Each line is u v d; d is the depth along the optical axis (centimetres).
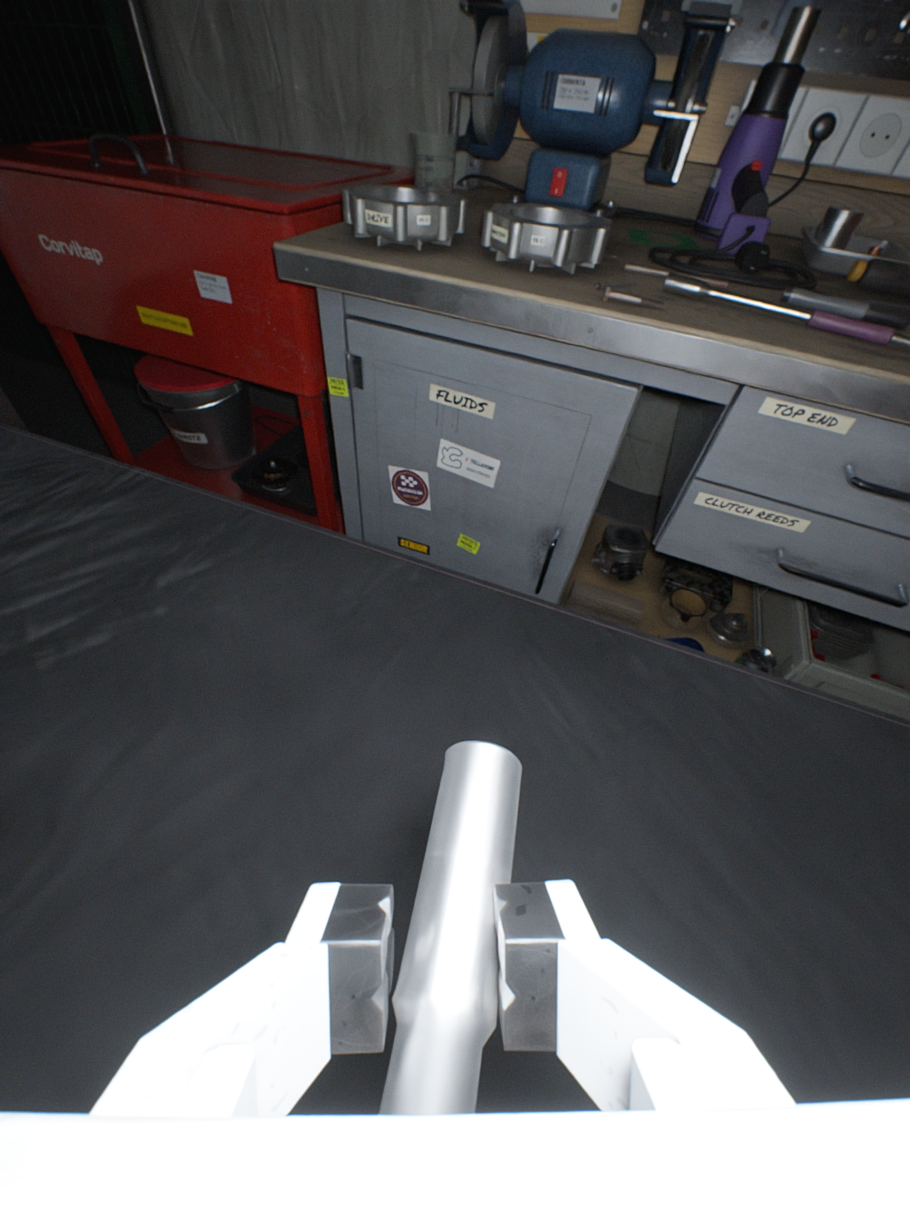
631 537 120.8
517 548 81.0
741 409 53.3
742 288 58.6
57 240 87.0
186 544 47.1
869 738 37.8
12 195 84.0
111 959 25.5
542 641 42.1
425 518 84.9
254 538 48.3
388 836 30.6
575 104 69.1
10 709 34.5
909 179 73.3
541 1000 6.9
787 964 27.4
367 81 100.0
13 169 80.3
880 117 69.5
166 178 74.5
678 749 36.1
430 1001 7.2
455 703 37.4
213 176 77.9
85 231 83.2
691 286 52.7
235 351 88.4
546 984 6.9
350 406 74.8
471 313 54.0
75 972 25.0
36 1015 23.7
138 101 120.3
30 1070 22.4
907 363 45.0
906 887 30.6
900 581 59.1
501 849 9.0
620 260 63.4
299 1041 6.4
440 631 42.0
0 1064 22.4
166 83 113.5
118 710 35.0
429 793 32.6
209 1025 5.4
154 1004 24.4
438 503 81.2
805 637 89.0
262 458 135.6
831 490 55.2
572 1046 6.6
